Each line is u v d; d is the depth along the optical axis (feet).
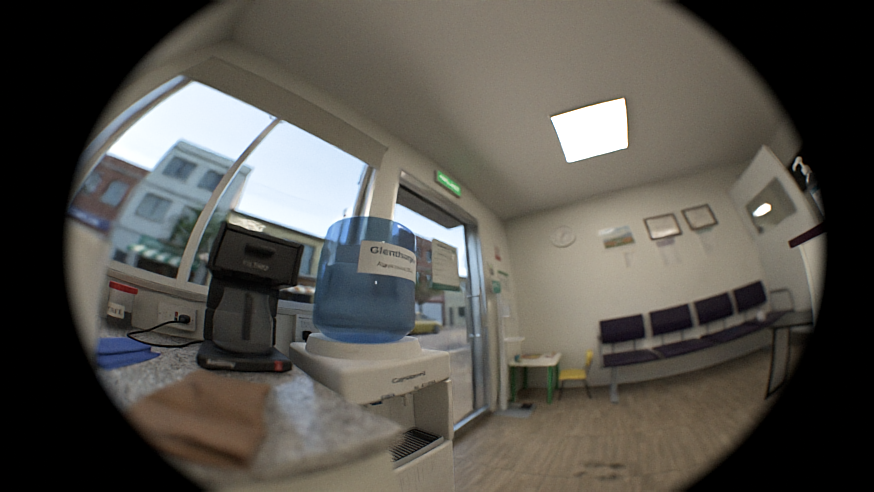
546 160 5.293
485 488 1.182
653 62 1.413
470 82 3.006
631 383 3.865
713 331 2.848
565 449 1.870
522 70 2.601
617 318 5.107
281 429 0.313
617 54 1.624
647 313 4.651
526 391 5.466
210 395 0.266
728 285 2.926
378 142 3.581
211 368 0.533
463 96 3.372
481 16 1.469
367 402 0.904
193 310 0.955
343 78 2.646
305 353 1.205
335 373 0.906
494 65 2.557
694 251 4.098
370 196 3.311
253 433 0.211
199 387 0.266
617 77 2.187
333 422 0.449
